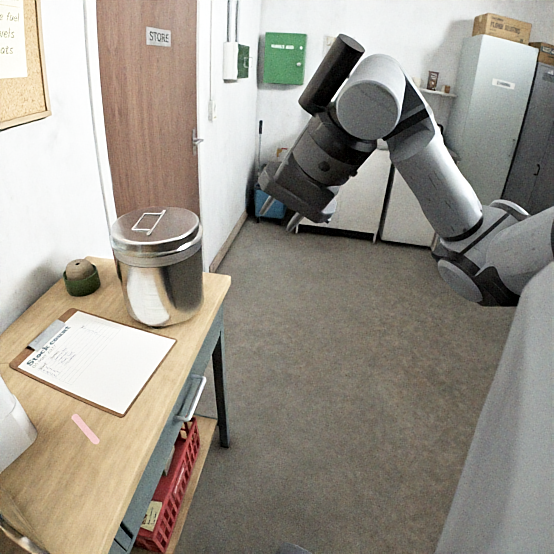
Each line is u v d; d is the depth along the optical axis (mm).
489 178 2718
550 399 62
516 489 50
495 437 90
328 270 2690
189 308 788
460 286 430
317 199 477
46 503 415
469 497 96
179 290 744
